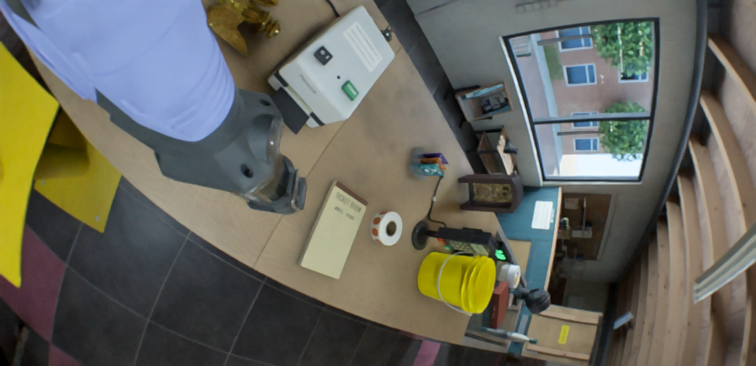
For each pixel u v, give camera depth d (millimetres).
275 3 398
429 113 833
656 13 1249
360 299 593
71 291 370
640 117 2113
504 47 2268
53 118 132
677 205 2300
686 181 1950
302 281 471
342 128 560
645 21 1388
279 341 1267
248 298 1159
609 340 4765
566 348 2248
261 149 90
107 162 614
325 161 526
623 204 3210
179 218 297
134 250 706
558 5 1701
